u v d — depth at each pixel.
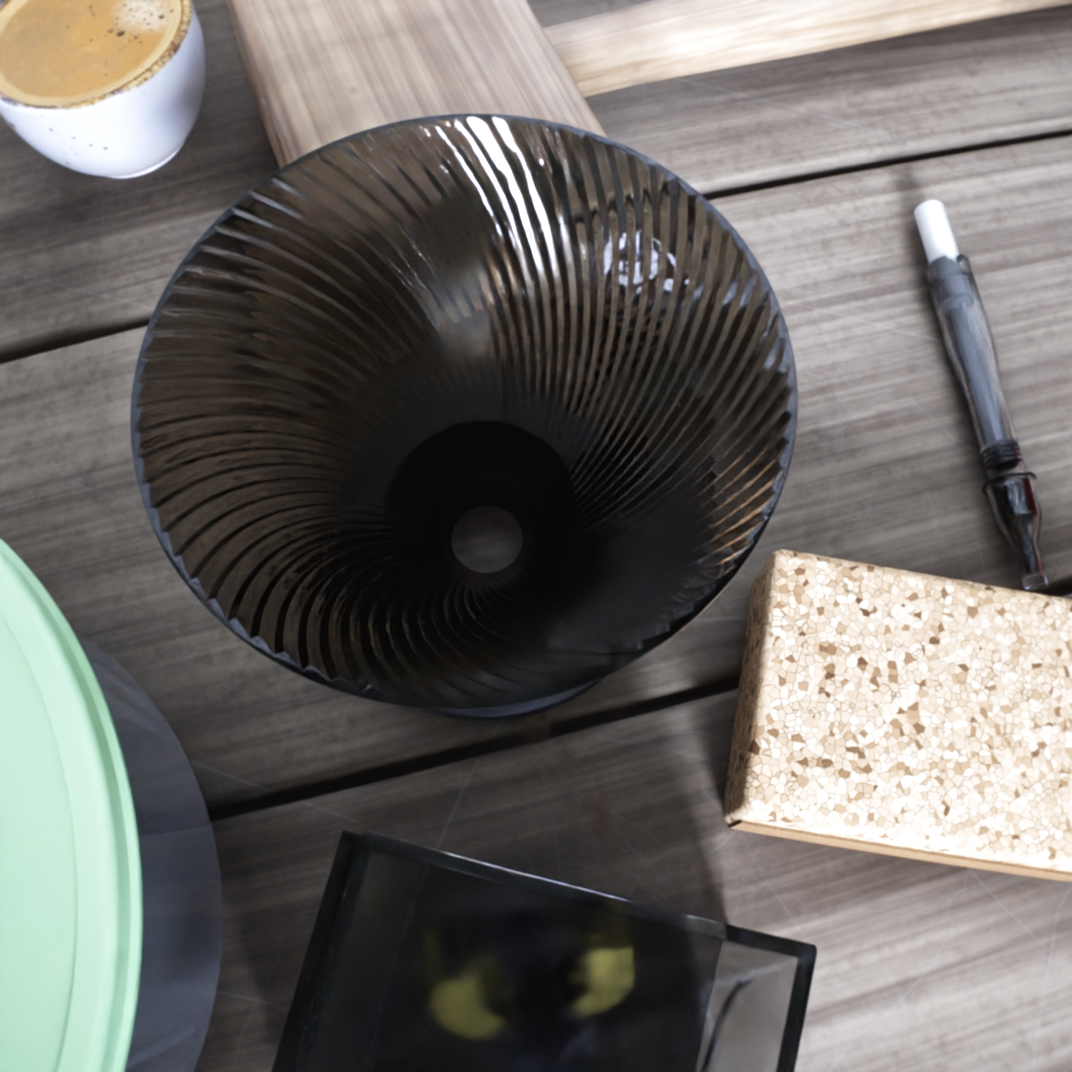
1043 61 0.316
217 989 0.221
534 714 0.235
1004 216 0.293
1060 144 0.304
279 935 0.225
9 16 0.271
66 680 0.154
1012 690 0.213
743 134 0.304
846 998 0.218
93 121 0.261
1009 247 0.289
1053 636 0.217
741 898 0.226
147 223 0.296
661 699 0.250
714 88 0.311
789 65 0.314
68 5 0.272
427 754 0.241
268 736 0.242
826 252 0.289
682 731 0.240
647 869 0.229
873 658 0.216
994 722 0.211
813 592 0.222
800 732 0.211
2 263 0.292
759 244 0.290
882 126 0.305
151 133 0.275
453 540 0.259
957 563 0.254
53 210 0.299
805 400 0.272
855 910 0.225
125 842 0.151
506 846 0.231
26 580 0.165
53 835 0.146
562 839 0.232
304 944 0.224
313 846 0.232
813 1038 0.215
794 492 0.262
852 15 0.286
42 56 0.265
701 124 0.306
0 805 0.148
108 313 0.285
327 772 0.239
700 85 0.311
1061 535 0.257
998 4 0.302
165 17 0.268
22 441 0.271
